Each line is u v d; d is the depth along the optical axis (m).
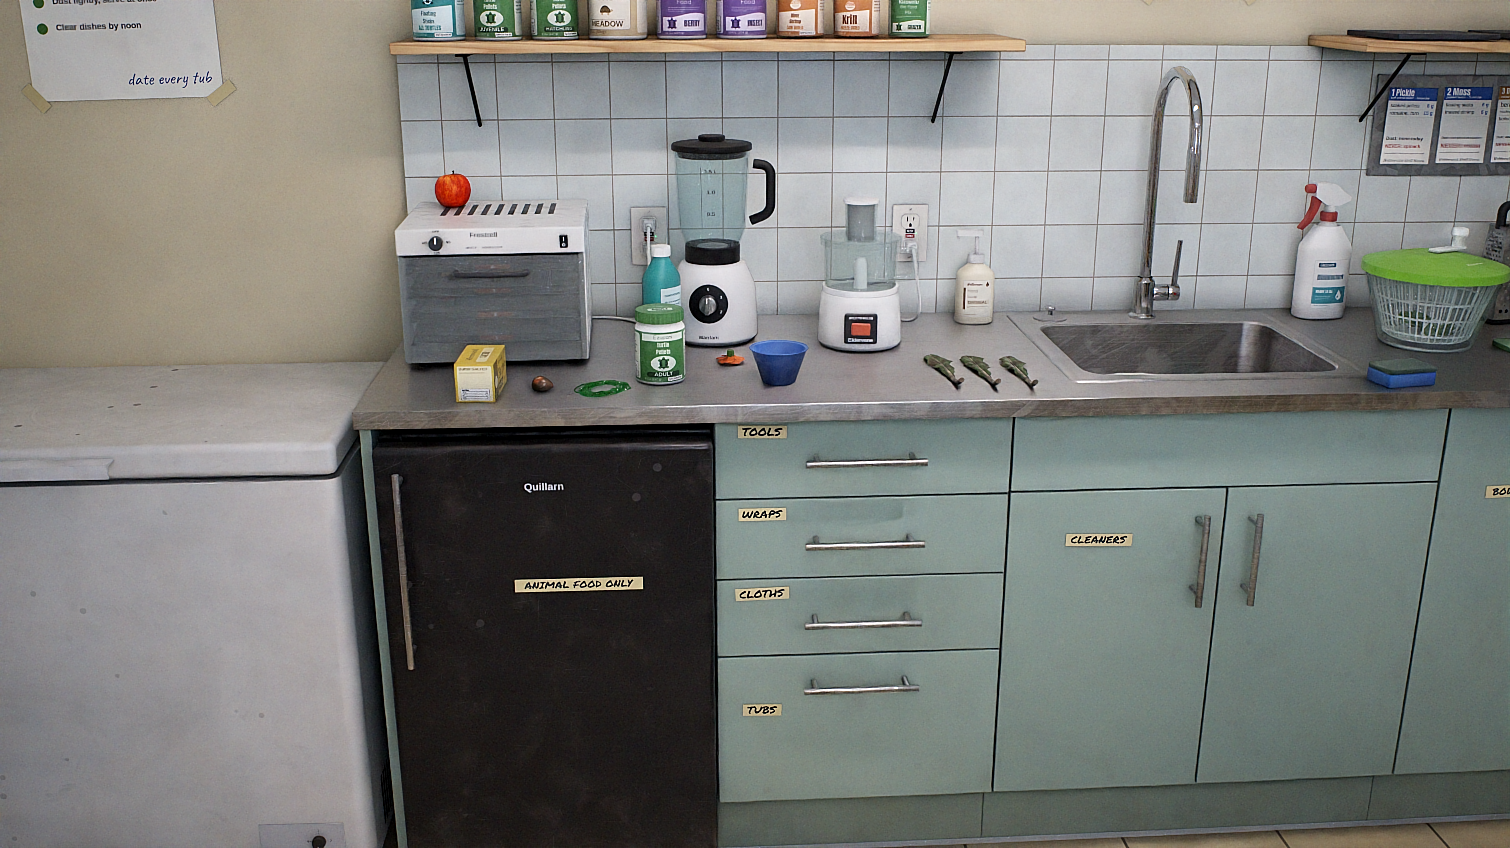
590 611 2.392
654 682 2.440
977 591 2.469
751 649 2.476
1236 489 2.441
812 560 2.432
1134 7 2.770
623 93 2.742
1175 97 2.809
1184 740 2.586
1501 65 2.828
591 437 2.366
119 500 2.316
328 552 2.366
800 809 2.655
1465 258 2.583
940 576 2.456
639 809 2.514
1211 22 2.788
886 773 2.568
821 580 2.444
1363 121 2.846
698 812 2.523
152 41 2.674
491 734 2.451
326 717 2.457
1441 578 2.519
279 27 2.684
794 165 2.804
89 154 2.732
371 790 2.534
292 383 2.639
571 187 2.790
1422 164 2.876
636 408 2.289
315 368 2.739
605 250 2.832
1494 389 2.379
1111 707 2.556
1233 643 2.532
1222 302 2.944
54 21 2.652
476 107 2.685
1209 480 2.433
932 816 2.677
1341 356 2.568
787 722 2.524
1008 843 2.699
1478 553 2.508
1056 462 2.405
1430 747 2.625
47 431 2.365
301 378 2.671
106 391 2.591
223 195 2.772
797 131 2.784
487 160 2.764
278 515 2.340
